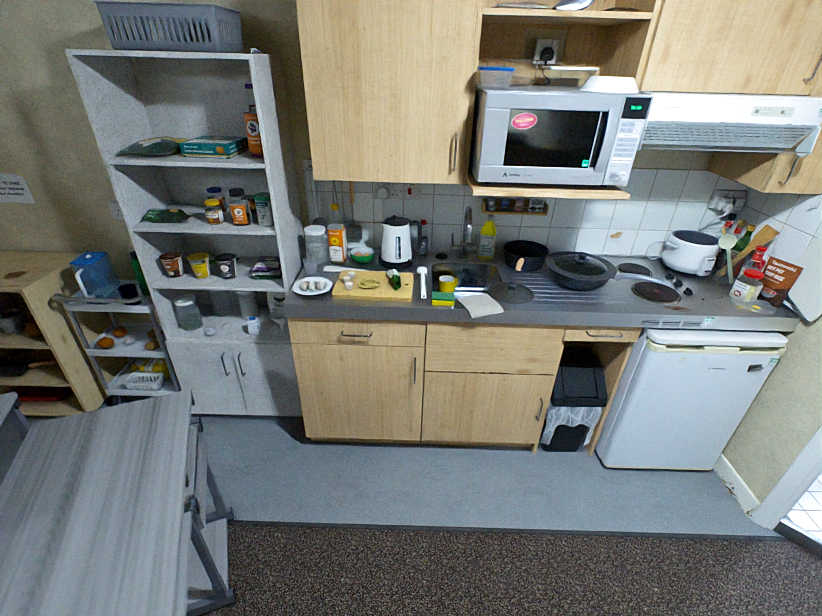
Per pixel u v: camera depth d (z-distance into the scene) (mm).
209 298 2369
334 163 1623
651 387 1841
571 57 1743
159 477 1185
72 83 1838
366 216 2127
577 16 1382
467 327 1787
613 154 1441
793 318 1715
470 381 1946
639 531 1875
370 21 1382
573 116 1752
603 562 1755
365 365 1906
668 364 1773
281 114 1769
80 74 1500
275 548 1773
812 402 1665
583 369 2048
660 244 2180
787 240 1791
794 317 1721
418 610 1587
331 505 1949
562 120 1792
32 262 2129
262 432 2314
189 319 2136
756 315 1727
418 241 2077
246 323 2219
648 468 2126
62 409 2335
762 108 1400
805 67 1430
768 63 1426
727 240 1931
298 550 1768
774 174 1617
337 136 1571
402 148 1590
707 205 2070
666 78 1454
